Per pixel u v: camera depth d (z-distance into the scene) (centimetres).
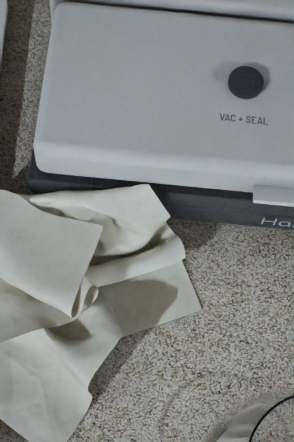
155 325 55.4
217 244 57.9
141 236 54.6
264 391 54.0
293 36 54.1
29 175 53.9
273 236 58.3
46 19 64.7
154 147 50.5
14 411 52.1
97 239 52.8
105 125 51.0
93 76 52.3
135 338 55.1
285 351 55.1
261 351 55.0
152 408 53.3
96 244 52.6
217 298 56.4
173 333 55.3
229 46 53.6
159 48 53.3
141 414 53.1
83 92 51.8
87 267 51.9
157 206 53.3
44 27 64.4
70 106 51.4
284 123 51.5
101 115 51.2
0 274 52.7
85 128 50.8
